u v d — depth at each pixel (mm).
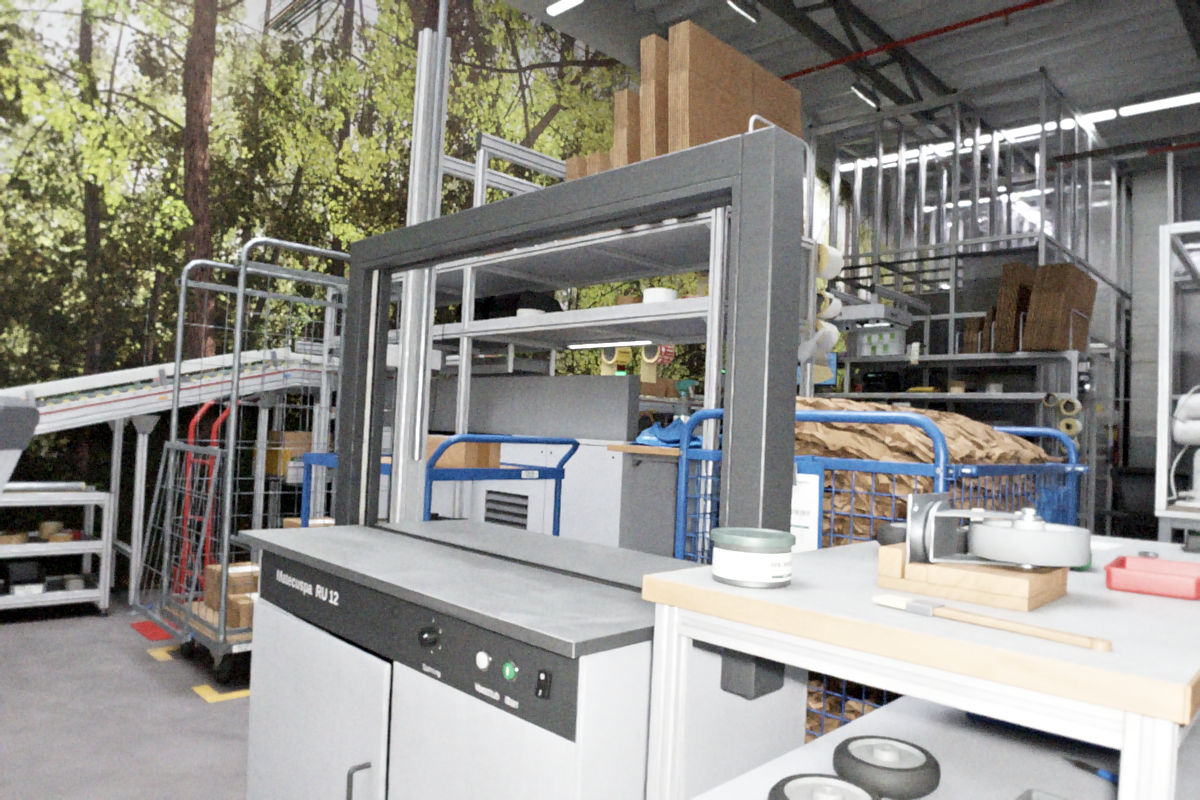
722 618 773
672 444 2785
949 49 7806
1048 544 752
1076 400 5597
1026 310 6055
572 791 974
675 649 813
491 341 3694
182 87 4615
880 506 1806
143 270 4484
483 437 2391
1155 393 8357
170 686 2942
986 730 1126
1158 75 8002
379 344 1913
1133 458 8470
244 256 2929
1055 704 561
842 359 6958
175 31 4579
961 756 1028
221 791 2140
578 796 967
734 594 754
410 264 1823
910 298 6760
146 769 2237
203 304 4724
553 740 1003
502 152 3672
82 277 4263
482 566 1401
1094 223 10582
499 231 1509
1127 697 521
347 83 5370
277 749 1543
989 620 651
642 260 3318
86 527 4140
